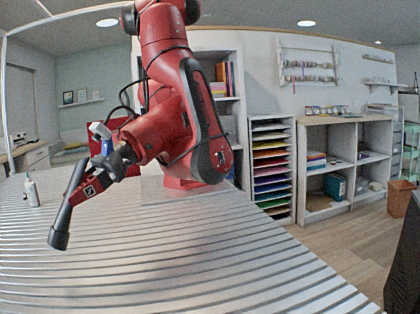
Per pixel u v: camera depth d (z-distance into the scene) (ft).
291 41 7.332
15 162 6.285
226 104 7.153
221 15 11.899
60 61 14.194
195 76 1.623
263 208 6.909
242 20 12.986
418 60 13.846
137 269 1.517
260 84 7.401
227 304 1.185
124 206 2.590
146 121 1.614
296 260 1.502
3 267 1.292
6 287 1.082
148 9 1.617
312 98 7.937
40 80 11.782
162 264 1.578
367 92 8.543
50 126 13.494
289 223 7.172
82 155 12.997
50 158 12.764
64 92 14.711
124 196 2.888
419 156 8.082
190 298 1.246
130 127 1.567
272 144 6.830
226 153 1.665
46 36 9.538
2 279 1.149
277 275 1.383
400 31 11.651
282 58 7.368
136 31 1.773
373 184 7.994
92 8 4.216
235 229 2.004
